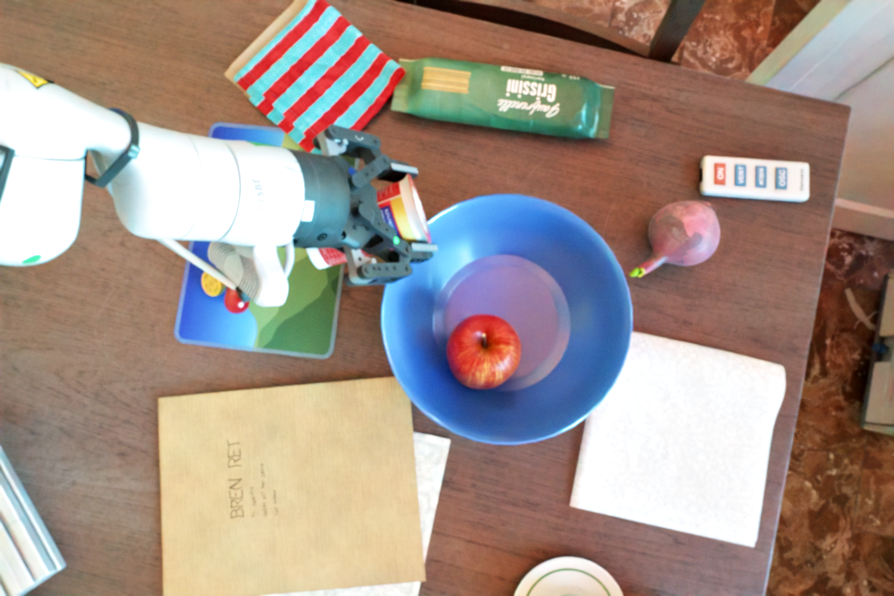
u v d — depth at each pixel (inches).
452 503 25.20
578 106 25.91
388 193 21.39
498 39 28.00
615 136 27.28
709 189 26.30
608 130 26.63
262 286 16.99
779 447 25.32
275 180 16.07
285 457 25.22
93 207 27.16
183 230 14.92
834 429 54.08
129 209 14.33
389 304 23.72
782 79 35.03
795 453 53.85
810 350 55.08
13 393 26.06
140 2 28.51
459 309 26.07
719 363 25.15
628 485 24.99
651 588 24.62
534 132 26.74
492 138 27.35
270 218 16.21
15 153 11.55
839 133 27.16
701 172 26.63
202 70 28.00
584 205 26.87
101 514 25.32
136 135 13.25
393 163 21.92
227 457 25.27
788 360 25.81
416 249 21.20
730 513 24.78
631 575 24.71
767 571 24.66
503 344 22.98
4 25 28.44
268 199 15.95
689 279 26.35
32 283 26.72
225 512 24.94
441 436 25.58
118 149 12.99
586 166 27.11
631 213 26.79
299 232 17.26
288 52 27.73
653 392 25.37
